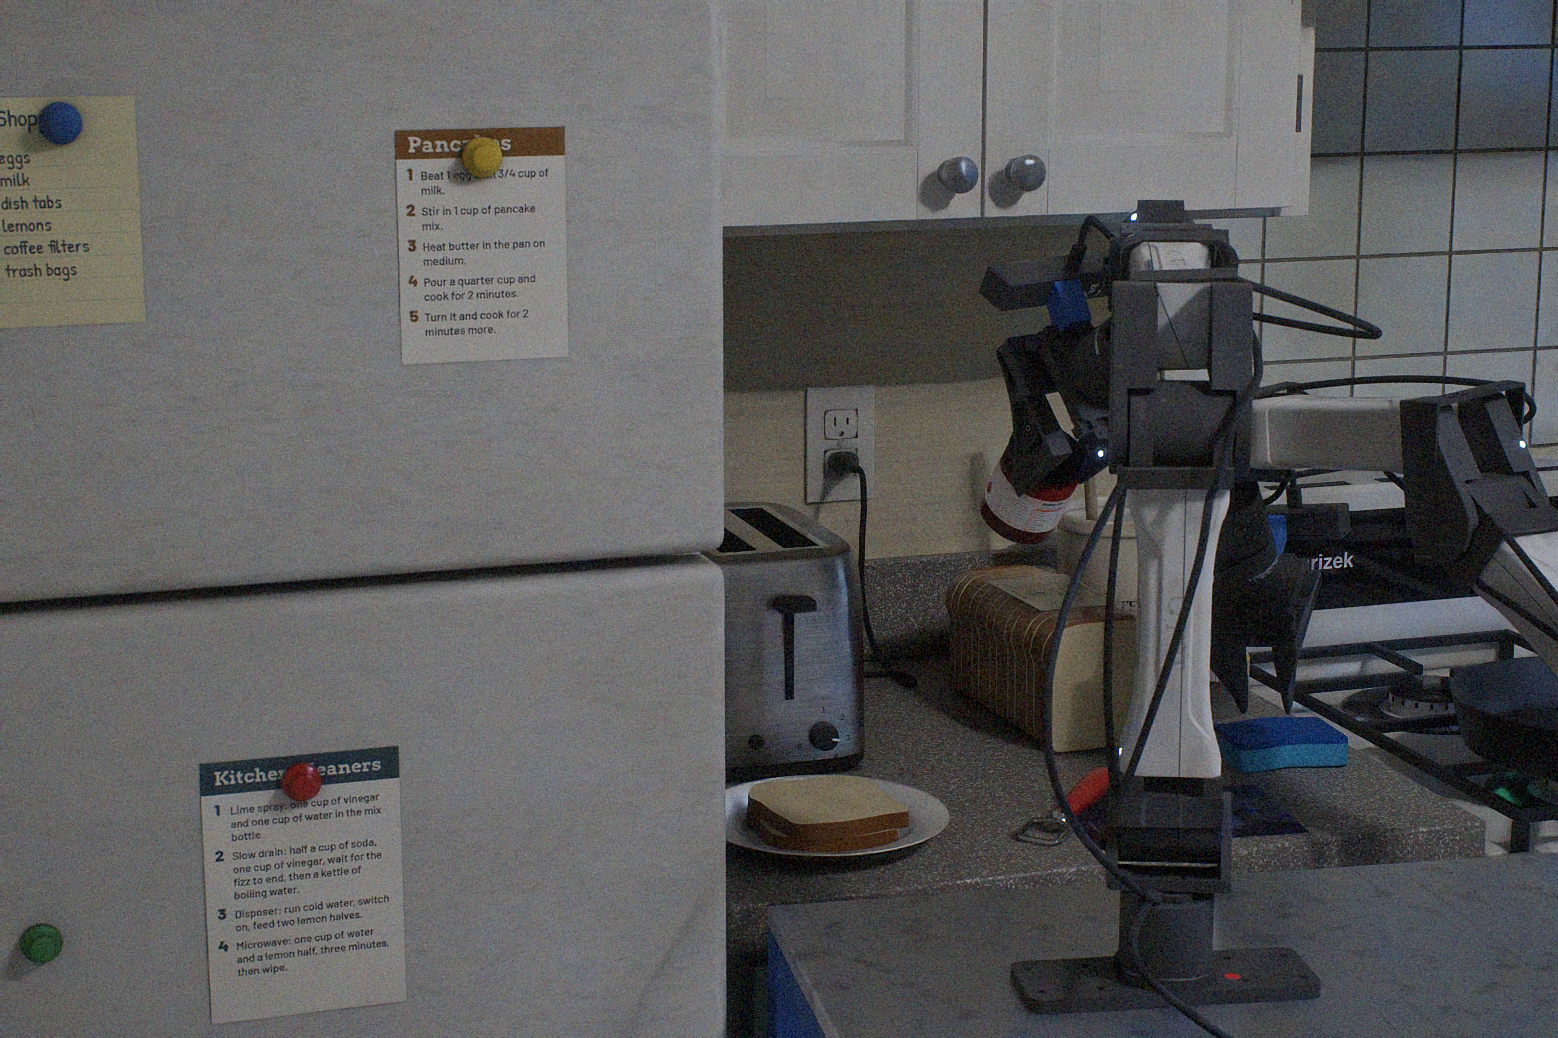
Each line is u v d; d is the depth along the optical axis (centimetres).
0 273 166.2
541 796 184.0
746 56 221.1
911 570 267.3
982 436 269.1
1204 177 235.4
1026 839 214.5
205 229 169.6
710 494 183.5
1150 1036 174.8
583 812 185.2
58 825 174.2
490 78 173.2
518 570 183.4
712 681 186.2
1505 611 199.4
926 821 214.9
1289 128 237.0
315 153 170.7
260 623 175.6
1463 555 200.1
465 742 181.6
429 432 176.6
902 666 266.1
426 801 181.6
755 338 259.7
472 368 176.6
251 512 174.0
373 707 179.1
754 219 223.5
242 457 173.1
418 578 181.2
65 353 168.4
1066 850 212.9
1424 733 257.4
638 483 181.7
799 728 229.5
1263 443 217.4
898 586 267.2
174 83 167.2
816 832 209.2
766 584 226.7
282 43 168.8
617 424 180.4
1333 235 276.0
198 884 177.8
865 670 264.7
